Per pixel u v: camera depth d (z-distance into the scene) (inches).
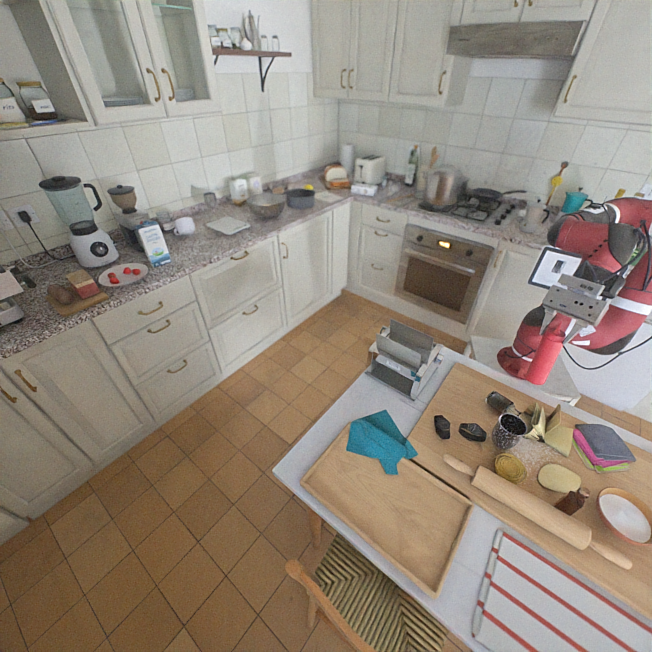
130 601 48.64
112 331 52.29
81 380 51.59
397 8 69.73
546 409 40.36
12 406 45.15
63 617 47.06
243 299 73.83
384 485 33.35
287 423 73.32
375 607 35.02
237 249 64.83
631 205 39.07
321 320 102.78
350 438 37.44
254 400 78.20
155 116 52.32
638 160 67.38
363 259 101.12
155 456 66.81
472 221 75.88
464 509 31.59
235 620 47.14
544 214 80.94
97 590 49.59
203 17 51.82
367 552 28.93
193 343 67.32
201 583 50.49
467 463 34.79
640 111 55.31
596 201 75.24
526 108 74.57
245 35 67.23
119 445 62.57
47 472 53.24
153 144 65.39
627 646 23.99
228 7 65.77
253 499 60.44
